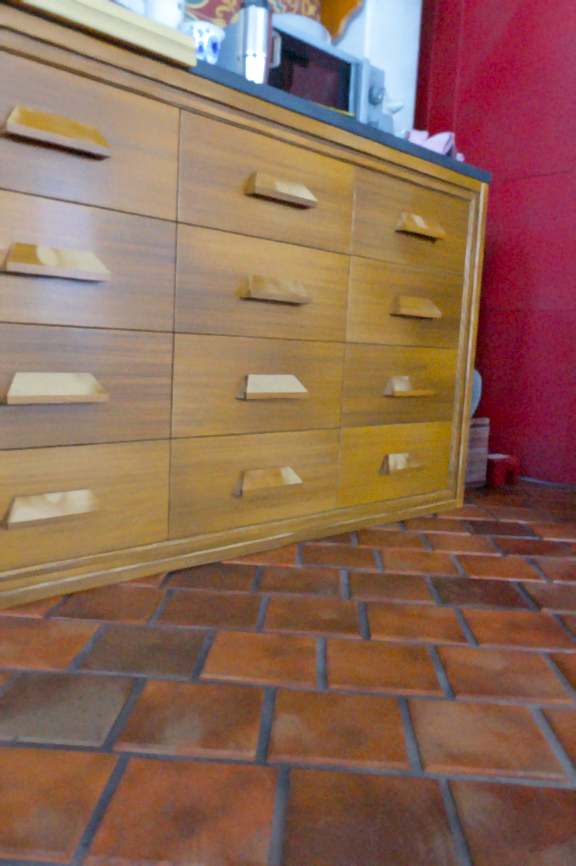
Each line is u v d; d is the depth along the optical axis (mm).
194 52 1152
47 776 673
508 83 2421
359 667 937
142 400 1210
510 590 1272
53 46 1030
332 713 815
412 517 1787
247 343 1356
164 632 1019
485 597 1230
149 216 1180
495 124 2465
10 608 1078
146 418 1220
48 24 1010
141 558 1247
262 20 1301
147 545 1254
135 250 1165
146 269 1184
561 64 2284
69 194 1075
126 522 1218
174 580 1243
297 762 722
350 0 2022
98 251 1120
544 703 870
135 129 1138
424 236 1697
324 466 1552
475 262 1848
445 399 1845
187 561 1304
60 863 569
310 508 1537
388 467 1669
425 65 2636
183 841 595
